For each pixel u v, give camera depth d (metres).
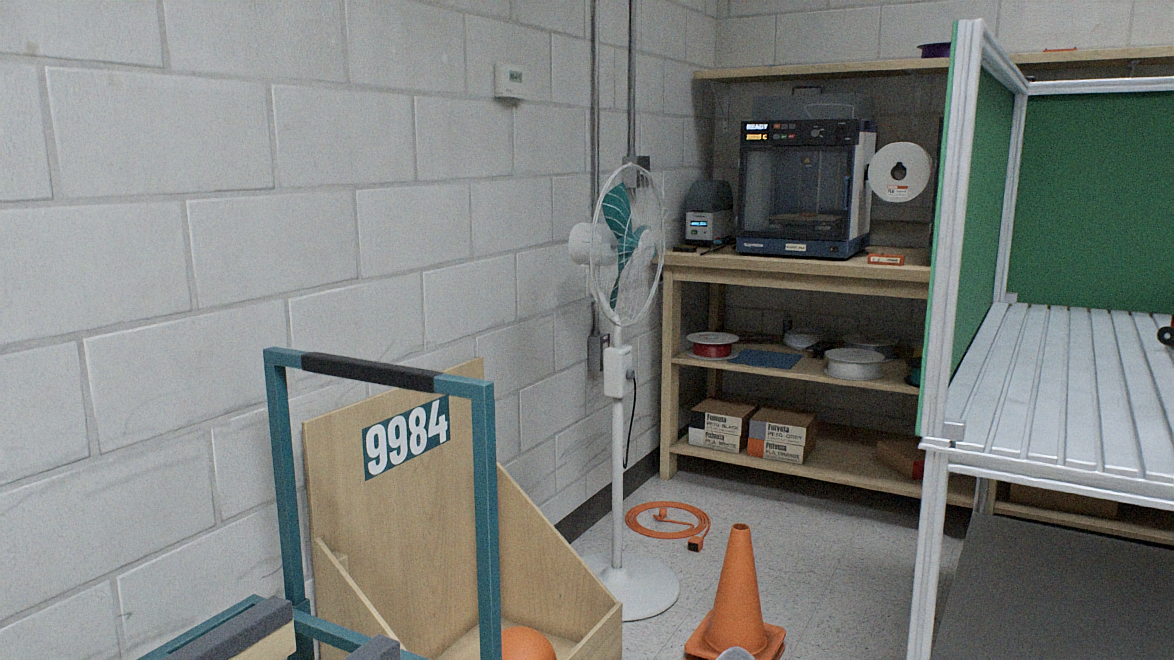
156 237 1.343
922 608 1.297
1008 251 2.253
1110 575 2.056
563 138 2.429
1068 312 2.209
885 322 3.300
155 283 1.350
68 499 1.263
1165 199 2.077
